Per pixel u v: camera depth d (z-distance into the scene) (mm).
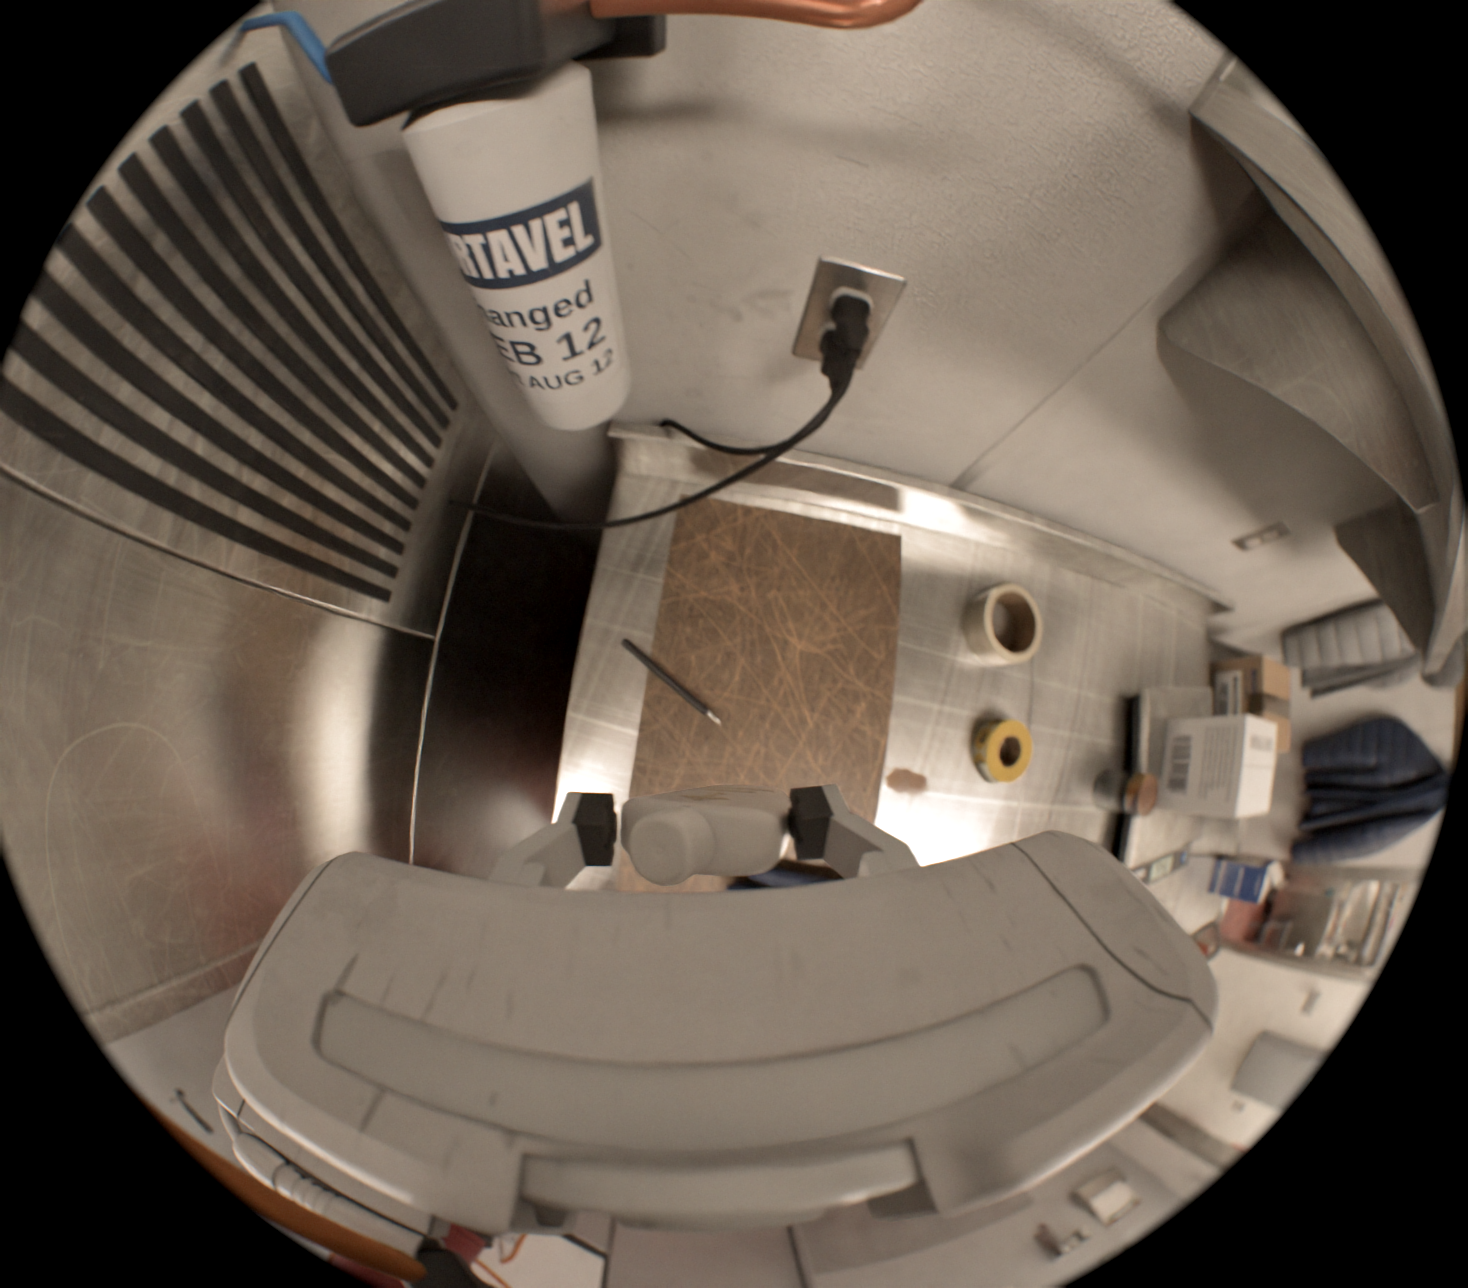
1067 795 485
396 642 343
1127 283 168
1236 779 295
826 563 526
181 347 77
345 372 209
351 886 64
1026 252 189
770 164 182
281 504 187
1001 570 545
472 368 408
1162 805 422
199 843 112
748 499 539
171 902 74
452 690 458
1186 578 479
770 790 164
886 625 515
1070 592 549
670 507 388
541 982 55
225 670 153
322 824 236
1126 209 117
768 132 159
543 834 104
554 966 59
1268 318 76
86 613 52
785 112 143
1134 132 64
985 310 252
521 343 202
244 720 167
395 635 340
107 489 57
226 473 135
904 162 159
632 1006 53
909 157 155
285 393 163
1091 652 532
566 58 66
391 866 74
